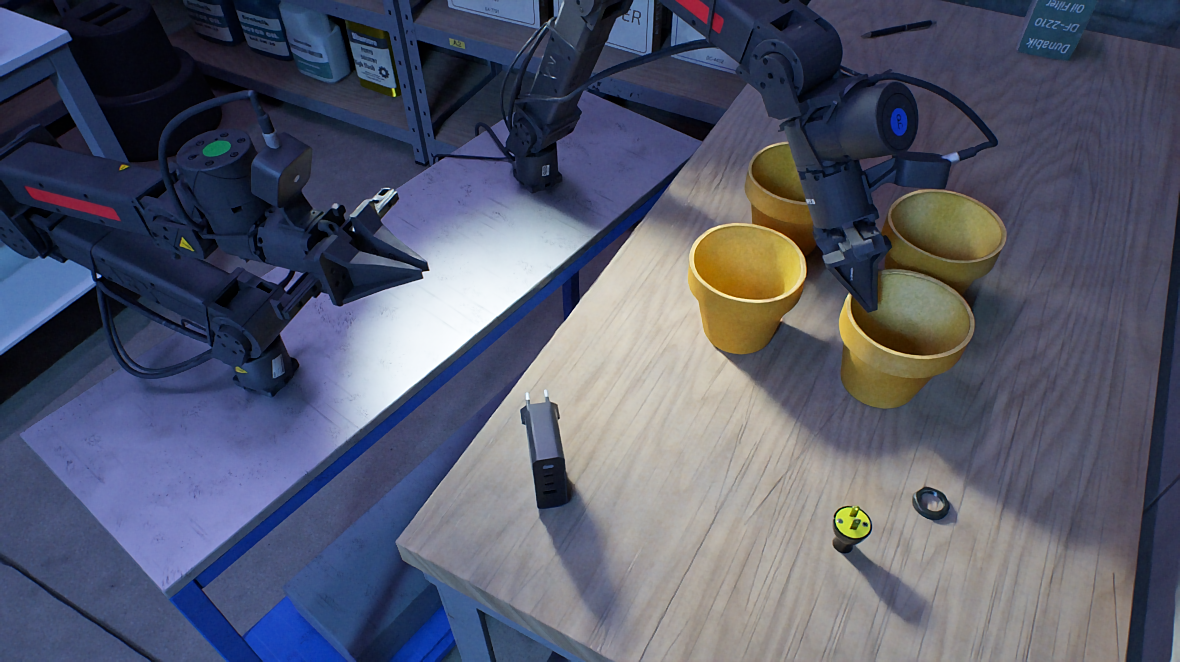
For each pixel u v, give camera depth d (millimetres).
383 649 1323
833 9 1422
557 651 768
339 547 1389
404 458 1888
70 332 2174
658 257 1008
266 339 857
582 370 889
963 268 844
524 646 1592
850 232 764
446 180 1199
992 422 834
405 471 1864
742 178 1110
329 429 903
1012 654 678
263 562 1721
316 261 672
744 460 809
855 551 742
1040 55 1301
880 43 1342
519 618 726
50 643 1615
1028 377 872
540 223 1130
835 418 841
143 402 933
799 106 733
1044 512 765
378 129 2629
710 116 1970
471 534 760
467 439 1533
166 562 800
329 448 886
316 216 708
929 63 1297
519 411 854
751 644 687
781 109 747
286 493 854
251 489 854
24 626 1639
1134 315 929
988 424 832
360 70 2687
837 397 859
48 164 807
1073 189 1081
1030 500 773
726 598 714
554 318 2176
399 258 707
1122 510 765
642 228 1045
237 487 856
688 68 2059
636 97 2040
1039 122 1184
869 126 696
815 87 769
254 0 2719
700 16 776
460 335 993
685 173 1120
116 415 922
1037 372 876
